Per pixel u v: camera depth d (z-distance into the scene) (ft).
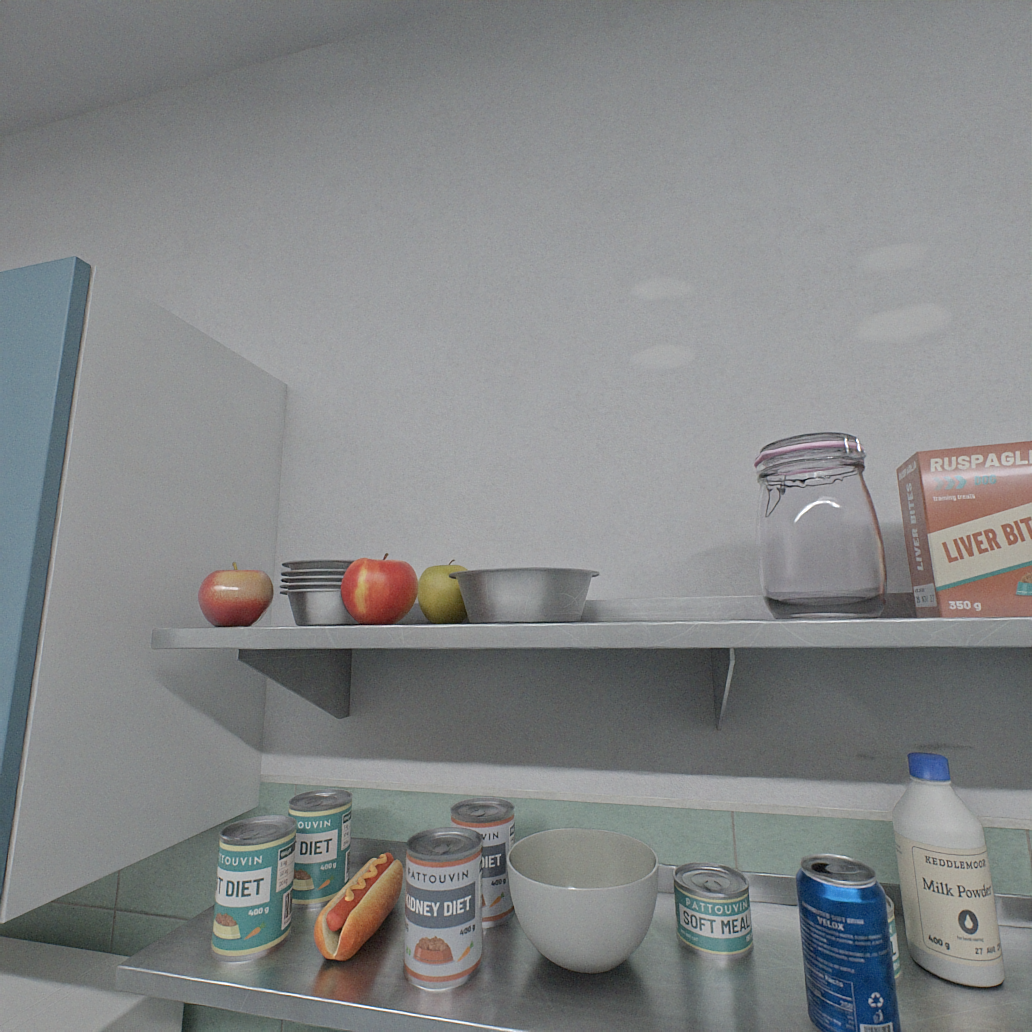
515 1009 1.549
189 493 2.402
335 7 3.265
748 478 2.414
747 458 2.429
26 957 2.564
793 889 2.098
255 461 2.808
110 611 2.030
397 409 2.893
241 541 2.683
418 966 1.664
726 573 2.368
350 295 3.091
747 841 2.179
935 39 2.551
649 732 2.332
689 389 2.543
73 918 2.831
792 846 2.140
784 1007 1.542
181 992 1.708
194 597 2.396
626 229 2.758
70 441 1.927
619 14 2.986
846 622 1.449
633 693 2.374
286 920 1.901
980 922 1.633
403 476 2.817
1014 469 1.698
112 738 2.011
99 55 3.521
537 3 3.130
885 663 2.171
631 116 2.861
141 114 3.768
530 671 2.495
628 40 2.945
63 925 2.838
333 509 2.881
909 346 2.350
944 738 2.083
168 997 1.716
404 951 1.734
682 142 2.767
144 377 2.220
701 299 2.603
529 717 2.461
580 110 2.941
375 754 2.600
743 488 2.412
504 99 3.071
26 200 3.901
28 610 1.775
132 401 2.163
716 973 1.695
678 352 2.584
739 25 2.803
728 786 2.227
